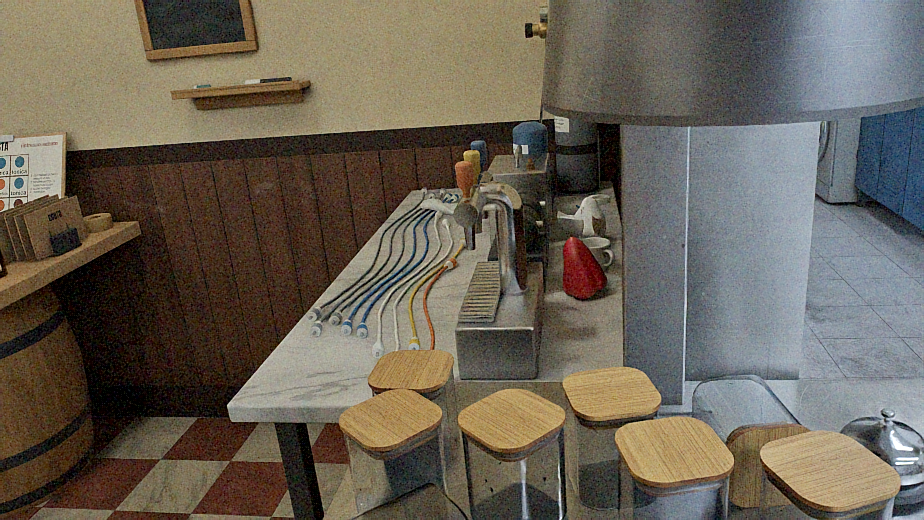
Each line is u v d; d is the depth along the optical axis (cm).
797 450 47.8
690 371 76.5
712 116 24.7
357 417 56.8
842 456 46.7
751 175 68.3
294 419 94.4
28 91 215.8
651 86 25.6
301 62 200.7
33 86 215.0
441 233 162.3
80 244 201.3
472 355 94.5
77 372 217.5
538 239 128.2
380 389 61.2
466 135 201.3
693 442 49.7
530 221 119.7
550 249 145.0
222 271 228.4
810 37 23.4
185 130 213.0
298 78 202.4
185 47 202.0
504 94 195.8
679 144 61.8
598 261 128.3
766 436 54.1
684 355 68.8
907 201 349.9
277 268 225.1
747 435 54.1
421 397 59.0
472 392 77.4
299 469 102.7
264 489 207.9
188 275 230.8
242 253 225.1
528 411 55.5
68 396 211.8
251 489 208.4
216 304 233.2
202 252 227.0
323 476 211.7
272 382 100.2
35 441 202.3
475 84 195.9
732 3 23.6
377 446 52.7
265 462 221.0
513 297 102.1
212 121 210.7
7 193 218.0
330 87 202.0
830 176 421.0
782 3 23.2
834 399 69.9
